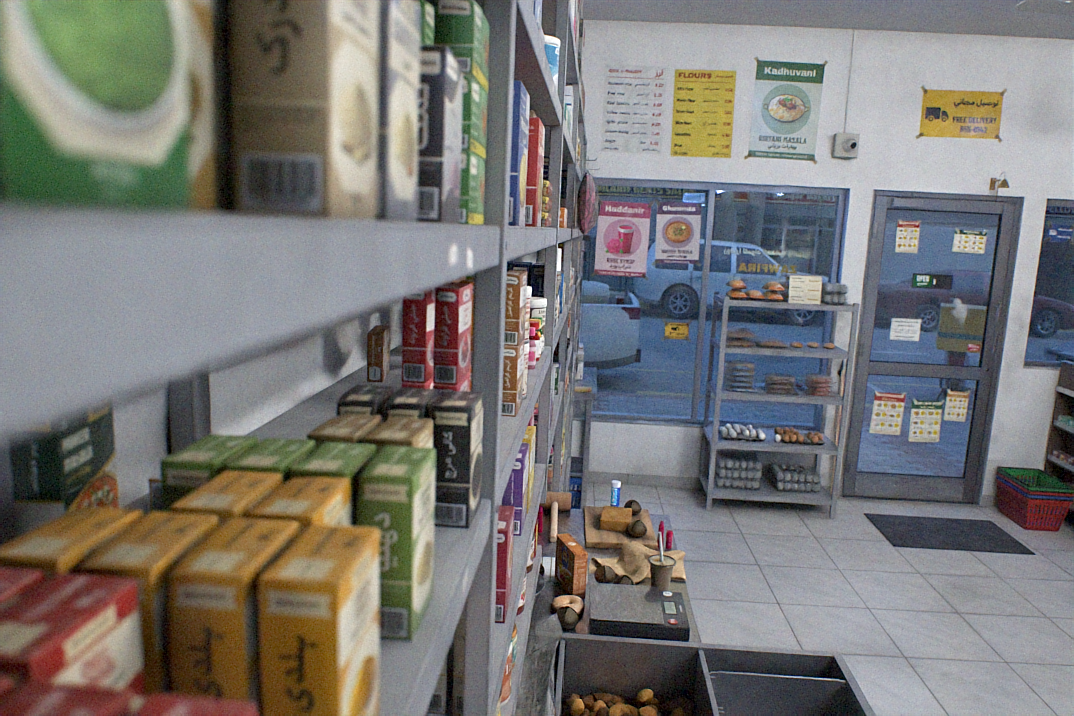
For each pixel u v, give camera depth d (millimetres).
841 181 5068
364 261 280
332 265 246
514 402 1015
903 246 5157
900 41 4896
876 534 4767
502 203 669
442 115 458
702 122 5062
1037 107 4903
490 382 697
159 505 622
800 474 5087
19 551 323
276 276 203
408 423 562
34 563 318
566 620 1820
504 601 989
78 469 482
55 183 134
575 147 2458
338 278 253
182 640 319
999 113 4924
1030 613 3794
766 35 4948
